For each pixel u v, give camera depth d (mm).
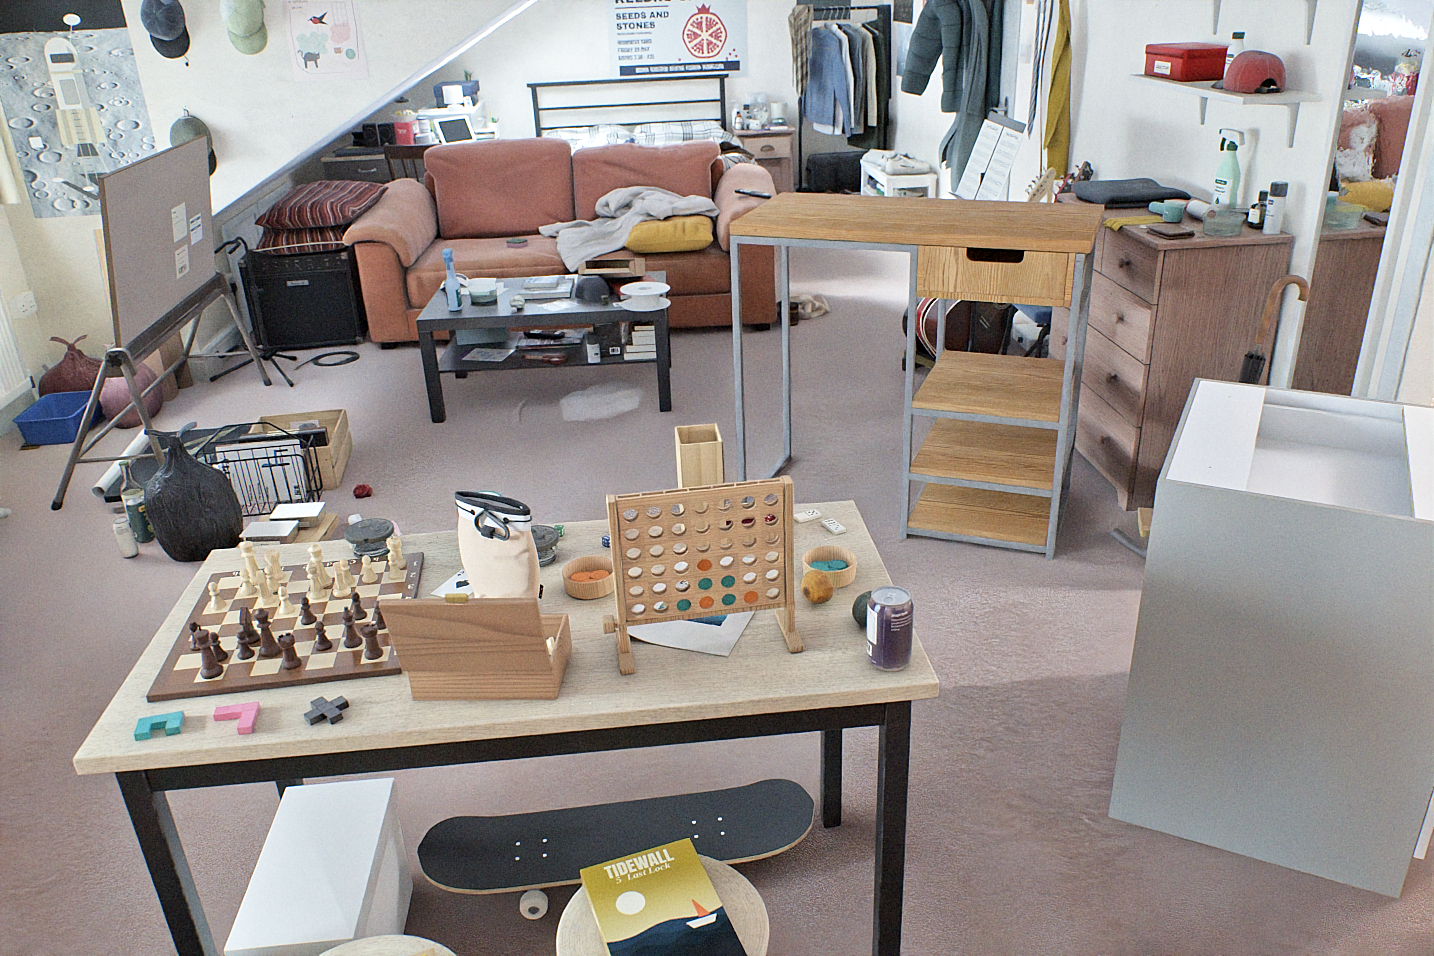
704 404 4674
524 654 1505
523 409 4699
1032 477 3316
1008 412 3226
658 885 1596
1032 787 2456
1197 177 3846
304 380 5148
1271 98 3117
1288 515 1935
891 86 7962
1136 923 2099
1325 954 2015
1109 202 3676
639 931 1520
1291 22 3242
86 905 2235
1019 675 2840
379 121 8009
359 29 4636
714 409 4618
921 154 7326
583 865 2167
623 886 1596
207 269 4671
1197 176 3845
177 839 1627
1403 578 1887
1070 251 2976
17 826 2454
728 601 1653
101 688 2933
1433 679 1930
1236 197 3521
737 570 1627
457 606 1446
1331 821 2126
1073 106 4841
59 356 5087
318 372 5246
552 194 5769
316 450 3957
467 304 4572
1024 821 2360
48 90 4610
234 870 2310
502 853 2206
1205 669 2123
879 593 1582
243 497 3754
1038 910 2137
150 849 1593
